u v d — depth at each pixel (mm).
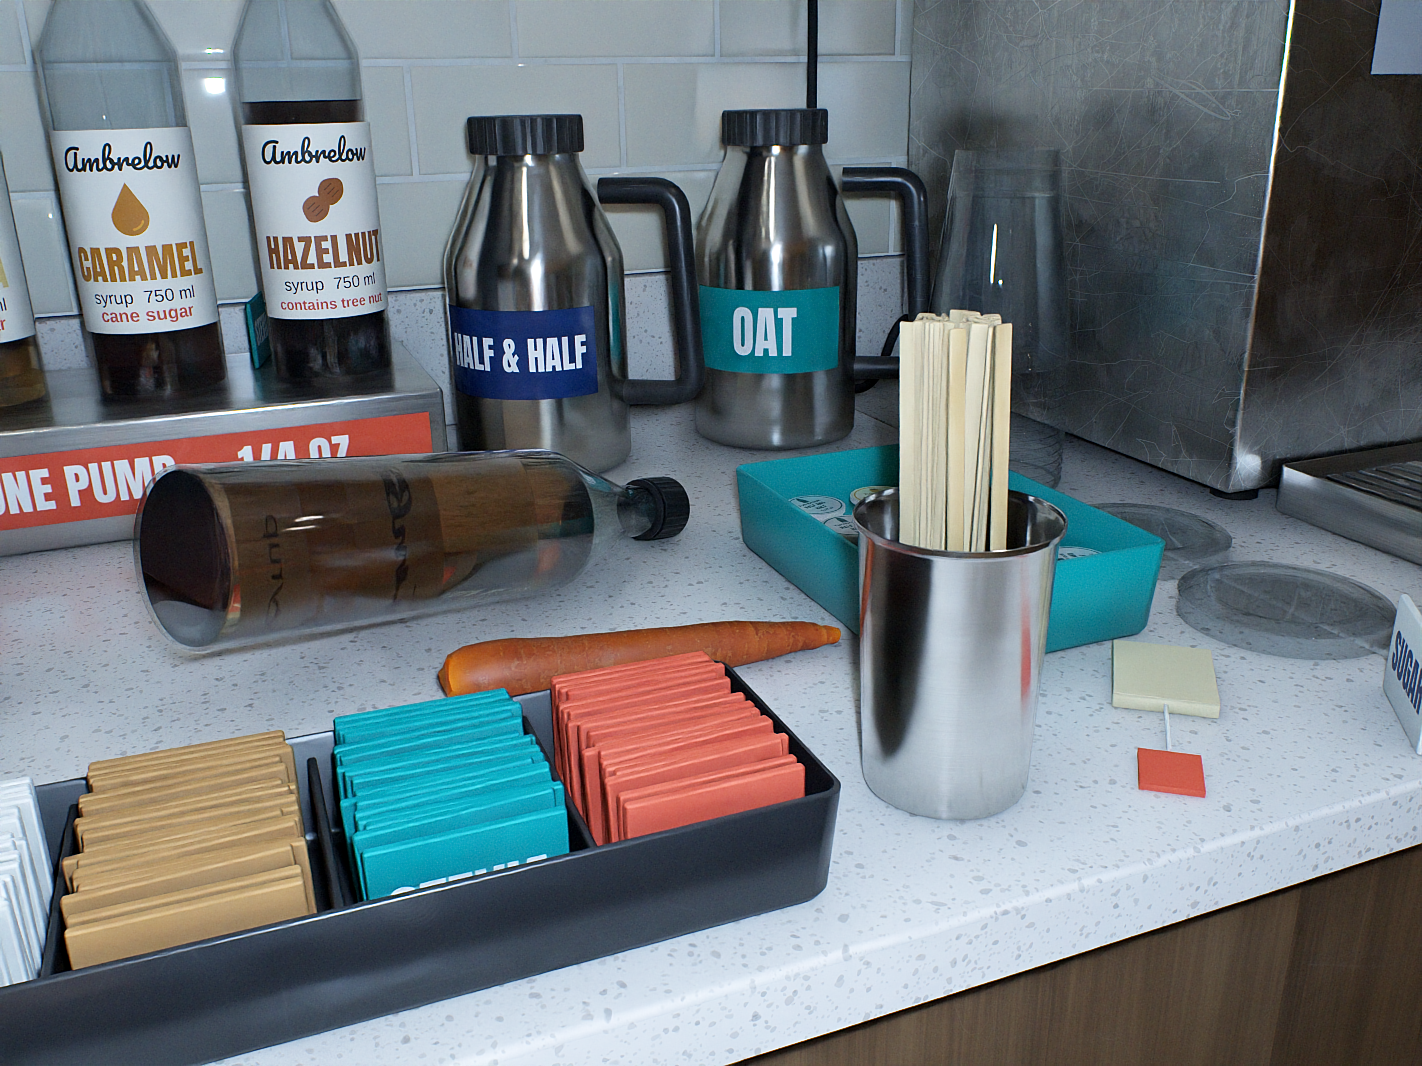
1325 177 648
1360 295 684
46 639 565
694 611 583
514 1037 321
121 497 679
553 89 884
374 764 359
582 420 772
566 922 337
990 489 431
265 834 327
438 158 869
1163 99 696
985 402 381
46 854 352
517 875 324
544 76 879
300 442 707
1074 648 537
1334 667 515
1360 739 458
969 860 391
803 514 577
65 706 501
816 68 930
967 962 371
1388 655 528
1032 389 850
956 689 391
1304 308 671
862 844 401
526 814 338
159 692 512
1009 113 829
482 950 330
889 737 410
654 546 667
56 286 804
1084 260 780
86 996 290
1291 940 477
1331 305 678
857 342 1026
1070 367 808
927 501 400
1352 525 653
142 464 678
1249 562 630
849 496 682
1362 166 655
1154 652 514
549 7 865
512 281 733
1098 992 442
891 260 1014
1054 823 410
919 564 379
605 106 901
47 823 369
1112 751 454
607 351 772
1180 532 674
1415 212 680
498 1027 324
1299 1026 498
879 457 683
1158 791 427
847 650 539
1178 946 451
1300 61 618
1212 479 703
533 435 766
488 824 333
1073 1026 443
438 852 329
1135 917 394
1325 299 675
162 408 690
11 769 454
